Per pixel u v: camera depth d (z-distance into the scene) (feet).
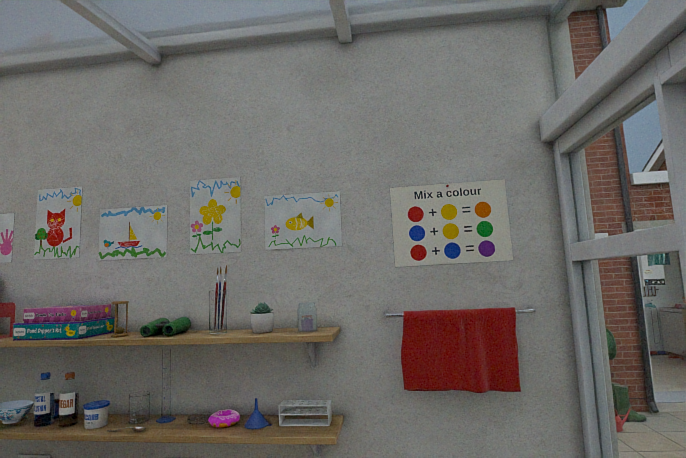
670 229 2.848
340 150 5.086
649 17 2.730
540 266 4.639
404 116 5.044
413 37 5.159
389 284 4.813
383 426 4.623
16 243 5.460
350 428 4.662
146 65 5.561
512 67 4.962
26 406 4.681
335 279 4.894
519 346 4.560
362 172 5.018
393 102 5.083
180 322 4.686
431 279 4.763
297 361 4.827
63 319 4.582
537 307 4.588
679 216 2.563
